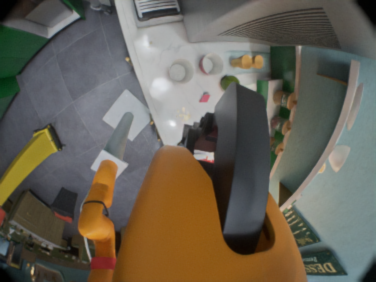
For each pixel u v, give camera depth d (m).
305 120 0.374
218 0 0.093
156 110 0.373
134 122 1.173
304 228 0.412
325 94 0.227
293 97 0.336
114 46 0.707
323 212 0.295
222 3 0.093
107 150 0.466
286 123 0.408
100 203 0.253
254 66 0.327
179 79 0.340
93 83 0.810
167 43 0.267
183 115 0.417
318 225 0.312
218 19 0.127
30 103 0.490
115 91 0.944
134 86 0.992
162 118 0.396
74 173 1.164
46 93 0.581
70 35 0.424
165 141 0.449
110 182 0.356
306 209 0.430
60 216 0.858
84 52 0.606
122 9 0.156
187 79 0.319
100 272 0.109
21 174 0.297
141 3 0.138
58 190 1.147
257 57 0.315
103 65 0.764
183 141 0.083
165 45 0.269
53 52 0.415
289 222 0.568
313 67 0.225
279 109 0.482
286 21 0.080
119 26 0.608
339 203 0.200
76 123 0.913
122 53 0.776
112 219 1.985
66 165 1.060
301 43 0.173
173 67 0.313
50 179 1.005
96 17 0.447
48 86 0.562
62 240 1.791
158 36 0.247
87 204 0.239
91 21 0.450
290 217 0.559
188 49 0.296
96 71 0.764
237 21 0.125
